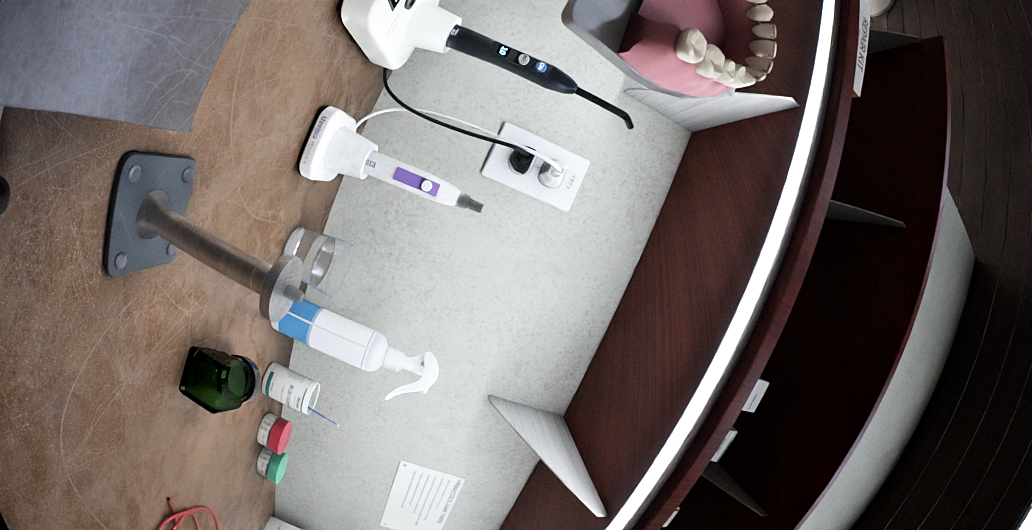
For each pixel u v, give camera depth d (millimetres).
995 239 705
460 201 323
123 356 102
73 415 54
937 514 551
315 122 262
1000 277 656
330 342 333
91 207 68
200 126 130
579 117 442
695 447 256
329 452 442
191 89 76
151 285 124
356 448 450
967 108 863
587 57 431
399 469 464
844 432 331
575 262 468
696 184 415
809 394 410
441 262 437
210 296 193
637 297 448
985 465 458
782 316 244
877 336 341
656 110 453
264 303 118
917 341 716
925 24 1074
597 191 460
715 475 456
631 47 101
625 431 352
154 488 118
